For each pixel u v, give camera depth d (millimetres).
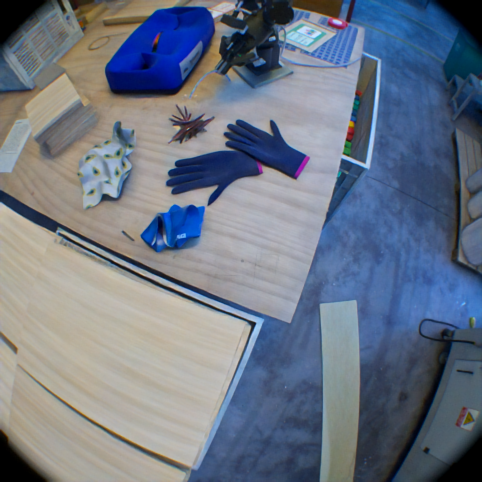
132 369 253
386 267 1315
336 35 810
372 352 1198
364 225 1380
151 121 689
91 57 818
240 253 583
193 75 739
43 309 270
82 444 226
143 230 602
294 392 1161
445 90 1731
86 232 604
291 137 662
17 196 645
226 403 532
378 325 1235
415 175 1466
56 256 288
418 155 1509
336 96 706
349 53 774
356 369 1170
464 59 1412
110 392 245
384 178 1458
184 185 615
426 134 1563
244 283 566
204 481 1016
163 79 647
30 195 642
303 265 573
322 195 616
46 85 681
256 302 554
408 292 1274
